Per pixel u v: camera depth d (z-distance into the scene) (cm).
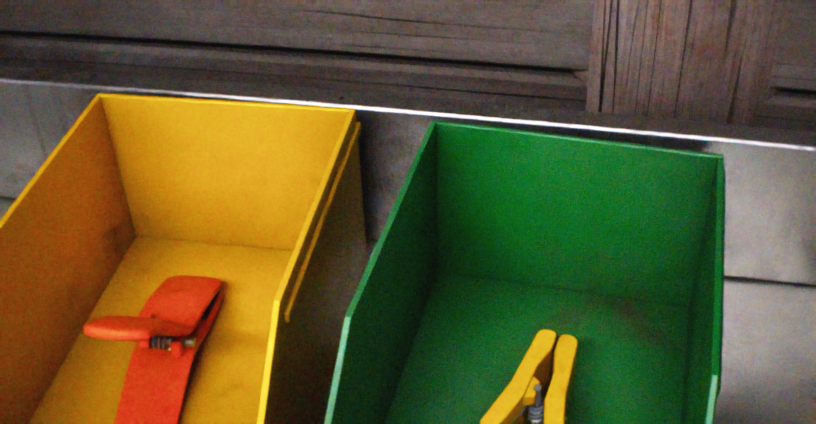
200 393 47.5
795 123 51.8
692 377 42.4
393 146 52.5
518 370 44.0
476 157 48.8
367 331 40.3
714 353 35.5
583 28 51.1
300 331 41.9
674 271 49.8
